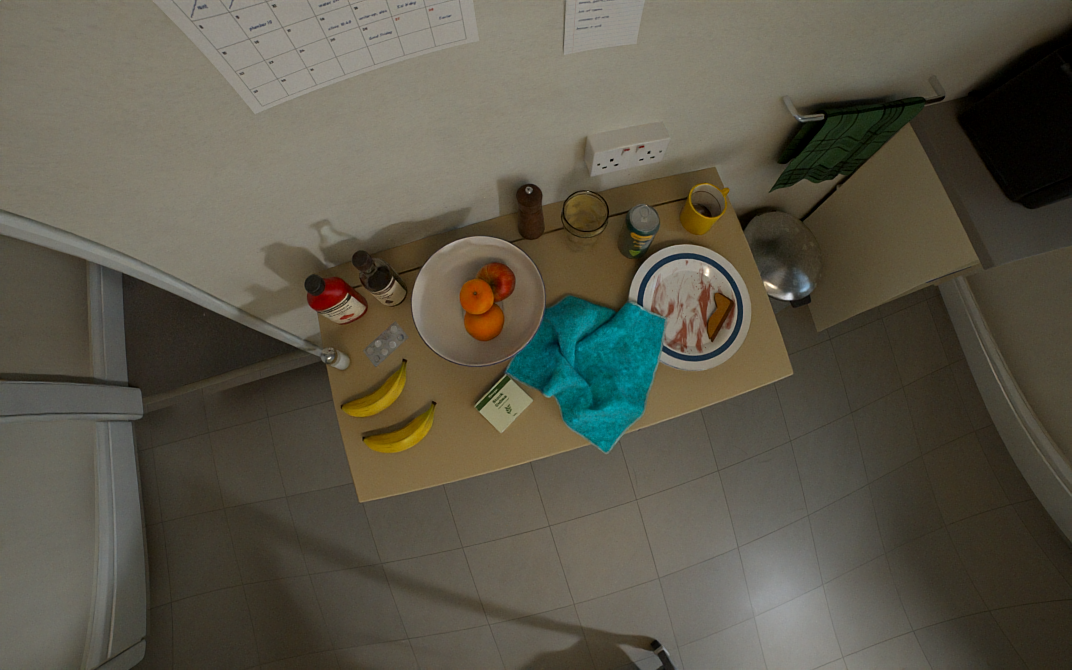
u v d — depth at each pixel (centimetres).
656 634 155.9
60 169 51.5
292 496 165.4
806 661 152.2
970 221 95.1
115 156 51.6
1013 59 93.0
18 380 138.8
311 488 166.4
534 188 92.1
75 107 44.9
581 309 99.6
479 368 101.6
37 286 150.7
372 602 157.5
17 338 141.7
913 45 76.2
